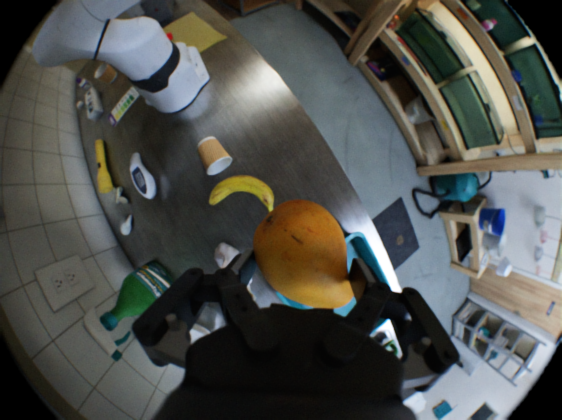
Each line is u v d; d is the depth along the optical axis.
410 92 1.196
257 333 0.052
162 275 0.371
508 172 0.665
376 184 1.349
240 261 0.119
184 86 0.311
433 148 1.262
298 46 1.186
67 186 0.251
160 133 0.365
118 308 0.215
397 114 1.232
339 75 1.239
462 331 1.450
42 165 0.167
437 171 1.132
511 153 0.572
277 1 1.059
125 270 0.355
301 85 1.230
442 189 1.245
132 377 0.176
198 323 0.413
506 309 0.857
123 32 0.111
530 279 0.514
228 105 0.373
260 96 0.377
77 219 0.262
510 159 0.443
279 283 0.119
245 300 0.072
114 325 0.183
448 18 0.370
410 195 1.385
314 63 1.214
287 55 1.191
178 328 0.061
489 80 0.453
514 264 0.747
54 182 0.207
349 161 1.315
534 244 0.472
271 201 0.384
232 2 1.004
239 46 0.355
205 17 0.329
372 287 0.090
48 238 0.159
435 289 1.536
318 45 1.195
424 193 1.336
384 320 0.401
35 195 0.140
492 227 0.842
